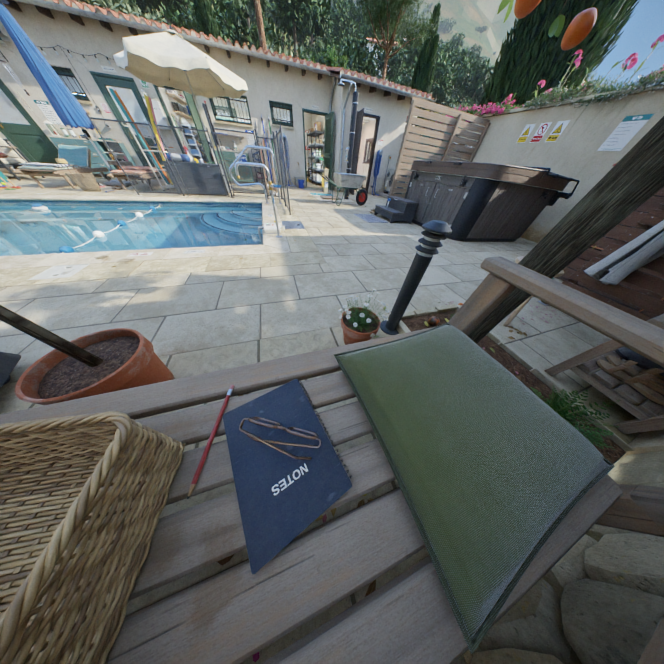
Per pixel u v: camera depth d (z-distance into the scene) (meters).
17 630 0.095
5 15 2.511
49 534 0.182
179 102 5.840
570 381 0.918
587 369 0.816
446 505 0.190
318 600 0.172
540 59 5.440
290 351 0.909
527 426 0.252
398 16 11.567
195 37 3.785
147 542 0.183
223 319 1.038
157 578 0.173
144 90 4.335
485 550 0.167
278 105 5.272
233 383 0.333
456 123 3.540
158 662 0.143
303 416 0.291
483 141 3.890
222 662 0.145
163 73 3.555
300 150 6.117
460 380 0.300
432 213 3.037
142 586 0.168
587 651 0.254
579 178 2.753
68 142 4.394
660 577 0.290
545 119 2.958
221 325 1.001
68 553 0.116
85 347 0.571
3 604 0.151
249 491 0.219
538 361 1.006
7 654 0.090
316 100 5.344
